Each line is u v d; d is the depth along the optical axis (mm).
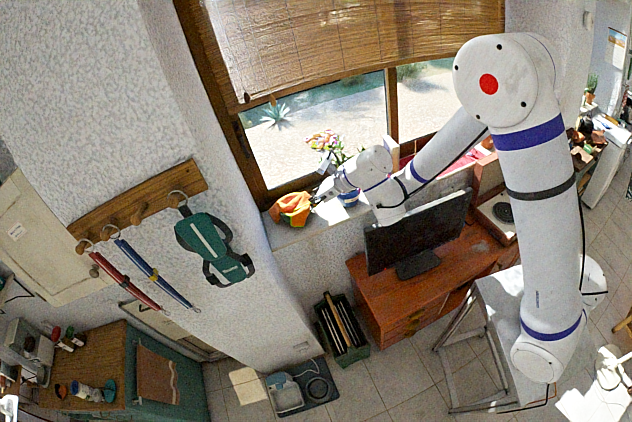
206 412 1263
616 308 1008
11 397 523
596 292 345
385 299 1104
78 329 951
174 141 454
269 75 788
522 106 245
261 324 1009
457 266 1133
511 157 310
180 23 614
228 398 1362
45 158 331
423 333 1478
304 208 1075
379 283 1169
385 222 804
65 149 349
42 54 218
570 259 293
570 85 792
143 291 664
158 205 503
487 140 1212
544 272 327
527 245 347
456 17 828
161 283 580
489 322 683
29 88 235
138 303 960
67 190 396
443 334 1166
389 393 1254
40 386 650
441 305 1238
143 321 1048
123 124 387
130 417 855
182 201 541
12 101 220
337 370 1424
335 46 794
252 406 1313
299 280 1301
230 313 883
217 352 1545
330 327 1519
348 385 1341
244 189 979
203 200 562
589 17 501
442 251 1214
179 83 465
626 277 1106
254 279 803
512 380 513
